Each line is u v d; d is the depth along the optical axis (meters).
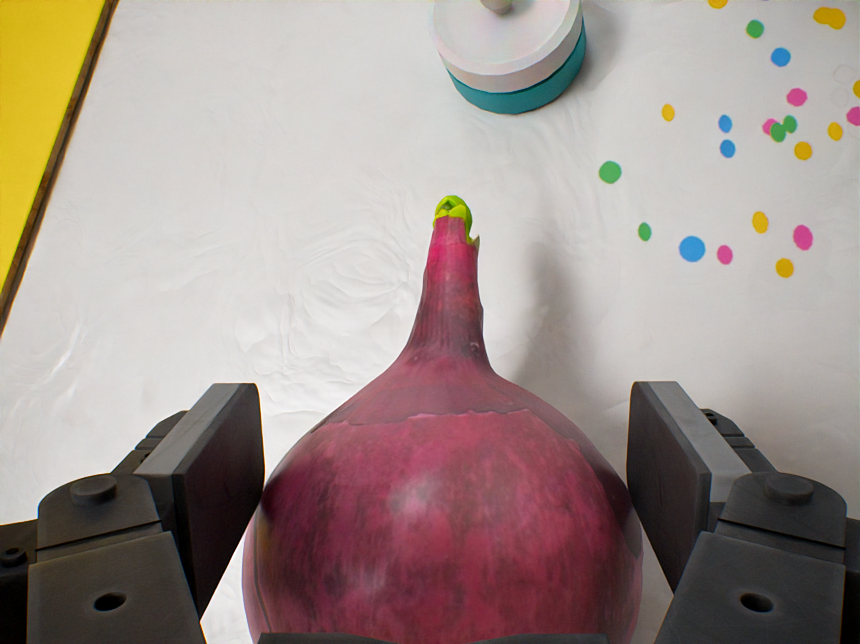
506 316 0.185
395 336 0.192
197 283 0.210
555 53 0.176
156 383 0.207
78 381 0.214
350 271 0.199
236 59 0.224
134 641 0.057
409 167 0.201
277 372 0.198
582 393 0.177
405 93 0.206
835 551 0.076
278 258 0.205
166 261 0.215
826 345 0.165
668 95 0.187
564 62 0.183
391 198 0.200
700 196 0.180
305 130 0.212
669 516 0.108
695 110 0.184
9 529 0.091
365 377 0.191
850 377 0.163
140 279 0.216
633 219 0.182
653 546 0.117
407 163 0.201
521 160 0.193
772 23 0.184
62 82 0.233
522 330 0.184
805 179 0.174
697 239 0.177
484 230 0.192
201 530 0.102
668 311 0.176
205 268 0.211
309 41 0.218
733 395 0.168
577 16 0.176
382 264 0.197
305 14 0.221
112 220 0.223
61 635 0.057
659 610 0.162
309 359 0.196
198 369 0.204
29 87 0.237
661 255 0.179
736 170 0.179
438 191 0.197
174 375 0.206
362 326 0.195
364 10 0.216
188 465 0.098
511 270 0.188
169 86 0.228
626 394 0.174
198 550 0.101
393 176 0.202
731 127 0.181
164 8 0.235
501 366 0.183
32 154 0.230
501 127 0.197
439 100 0.203
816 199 0.172
